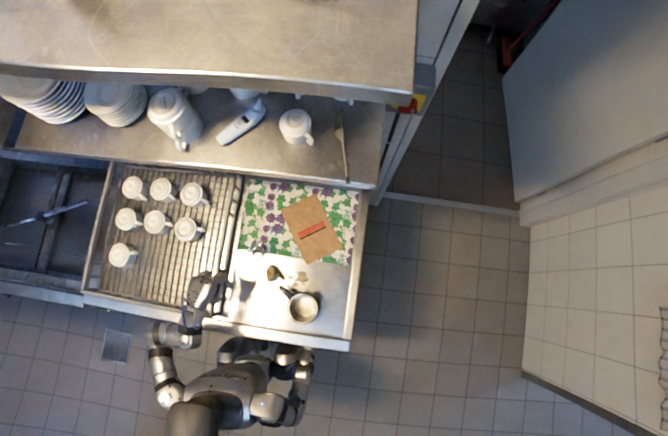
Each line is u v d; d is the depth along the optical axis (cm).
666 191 108.5
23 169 130.5
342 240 113.9
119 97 63.2
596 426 180.5
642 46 108.6
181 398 81.3
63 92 61.8
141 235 114.1
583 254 148.9
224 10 35.2
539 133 175.9
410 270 198.4
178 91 59.7
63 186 127.0
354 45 34.1
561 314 159.2
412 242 201.4
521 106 195.4
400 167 209.9
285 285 111.2
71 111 67.2
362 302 195.1
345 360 189.0
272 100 70.0
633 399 110.8
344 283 111.4
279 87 35.1
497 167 210.3
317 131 68.7
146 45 34.4
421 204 205.6
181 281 111.3
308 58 33.8
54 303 193.6
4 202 125.8
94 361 187.3
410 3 35.3
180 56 34.0
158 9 35.4
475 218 204.1
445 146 212.7
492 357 188.8
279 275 110.2
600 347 129.3
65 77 36.0
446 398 184.6
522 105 194.1
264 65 33.7
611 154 122.3
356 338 191.3
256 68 33.6
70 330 190.6
